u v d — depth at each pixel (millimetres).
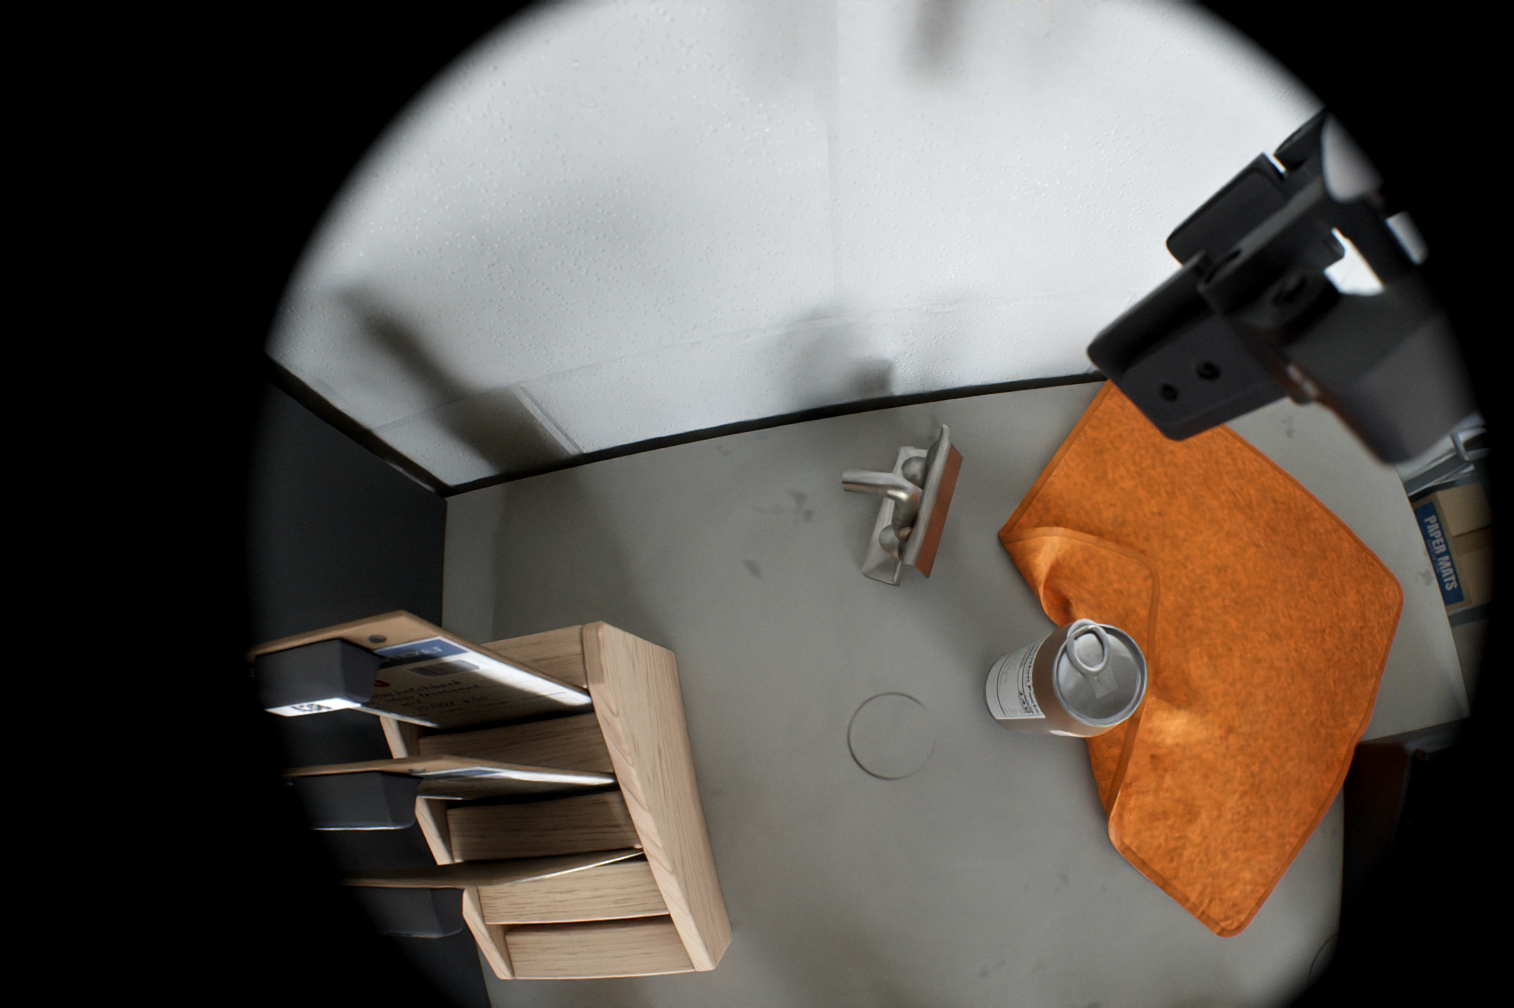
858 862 319
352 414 279
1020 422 414
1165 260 309
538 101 156
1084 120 209
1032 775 337
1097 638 234
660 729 290
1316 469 411
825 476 397
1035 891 313
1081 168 237
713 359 336
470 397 308
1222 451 409
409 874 153
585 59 147
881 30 162
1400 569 383
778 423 427
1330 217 57
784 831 324
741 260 264
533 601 365
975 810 330
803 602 369
